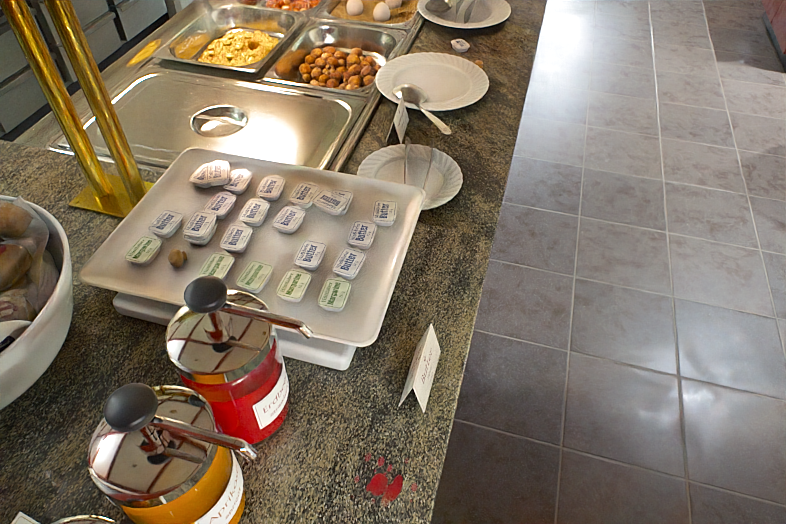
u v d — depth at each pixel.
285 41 1.366
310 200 0.810
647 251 2.086
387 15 1.489
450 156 1.067
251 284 0.700
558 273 2.007
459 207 0.967
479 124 1.142
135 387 0.425
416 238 0.846
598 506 1.452
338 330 0.667
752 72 3.015
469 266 0.807
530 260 2.050
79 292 0.769
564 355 1.769
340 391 0.667
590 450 1.556
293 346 0.677
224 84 1.228
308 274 0.711
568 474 1.509
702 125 2.662
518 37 1.410
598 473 1.511
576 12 3.520
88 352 0.702
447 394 0.665
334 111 1.154
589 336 1.820
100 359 0.695
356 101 1.178
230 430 0.586
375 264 0.742
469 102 1.158
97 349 0.705
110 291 0.770
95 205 0.884
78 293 0.767
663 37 3.291
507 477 1.502
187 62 1.263
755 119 2.701
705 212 2.238
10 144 1.002
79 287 0.775
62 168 0.956
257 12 1.468
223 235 0.777
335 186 0.852
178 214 0.787
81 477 0.595
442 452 0.616
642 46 3.211
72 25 0.679
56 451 0.614
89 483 0.590
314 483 0.592
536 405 1.649
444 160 1.031
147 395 0.422
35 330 0.562
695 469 1.521
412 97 1.156
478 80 1.229
